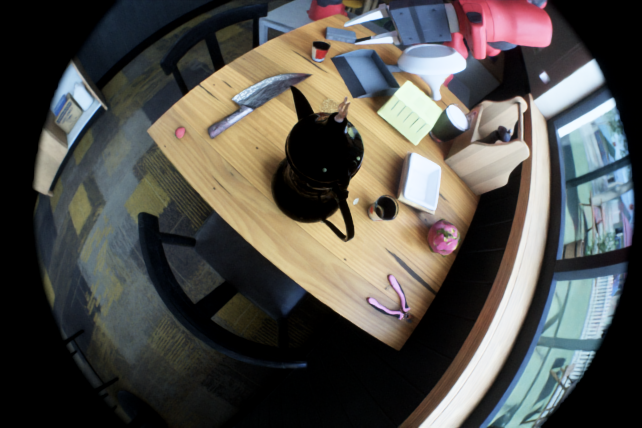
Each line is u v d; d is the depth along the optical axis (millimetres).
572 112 438
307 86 492
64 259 621
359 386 477
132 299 806
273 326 1005
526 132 535
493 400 230
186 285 935
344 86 518
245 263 626
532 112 556
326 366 697
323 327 999
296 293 644
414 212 484
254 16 586
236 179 405
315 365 762
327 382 600
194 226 1014
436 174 471
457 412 239
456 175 546
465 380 258
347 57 545
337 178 237
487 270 435
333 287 407
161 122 383
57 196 661
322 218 377
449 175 538
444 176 532
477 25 161
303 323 1046
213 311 421
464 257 554
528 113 568
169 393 702
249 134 431
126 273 830
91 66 626
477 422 210
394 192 482
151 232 357
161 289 316
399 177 494
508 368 268
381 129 513
